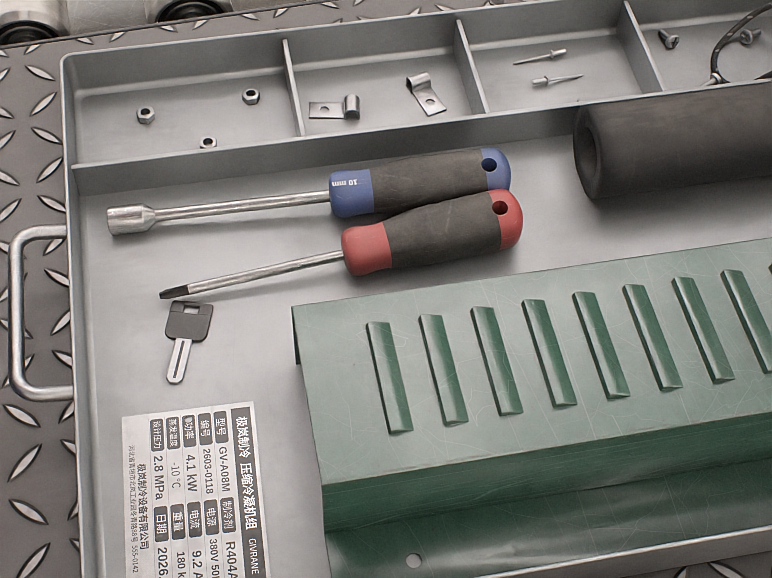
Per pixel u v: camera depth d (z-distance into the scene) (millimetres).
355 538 543
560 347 544
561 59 729
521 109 669
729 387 533
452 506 546
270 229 647
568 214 659
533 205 662
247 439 571
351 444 511
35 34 762
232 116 694
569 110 674
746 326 550
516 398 526
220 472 561
